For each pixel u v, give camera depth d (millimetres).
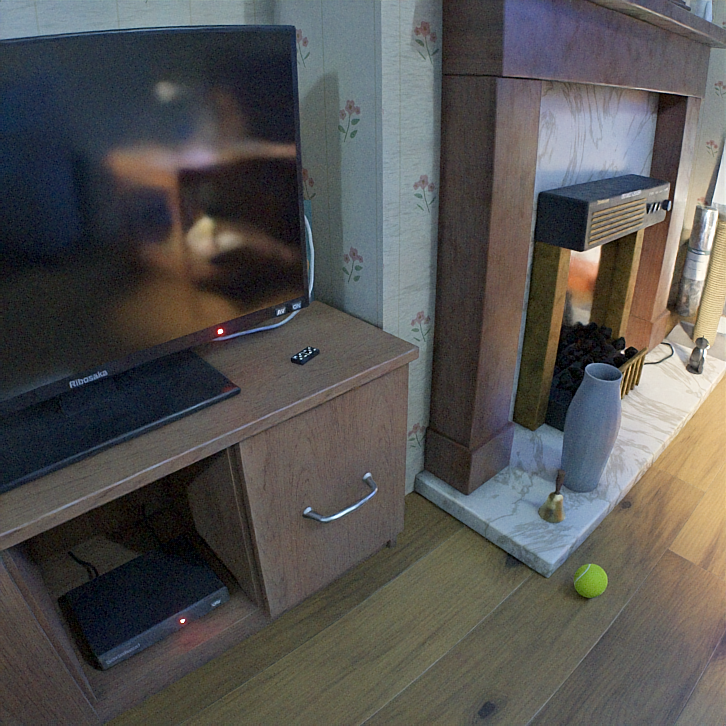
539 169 1128
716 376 1621
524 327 1313
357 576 1067
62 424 690
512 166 911
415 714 804
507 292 1036
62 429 680
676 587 988
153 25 812
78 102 546
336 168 964
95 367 678
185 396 750
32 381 625
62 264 604
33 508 563
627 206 1208
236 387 770
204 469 859
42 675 627
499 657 891
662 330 1795
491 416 1166
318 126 962
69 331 638
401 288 1011
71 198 583
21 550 759
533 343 1308
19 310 586
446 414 1174
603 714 776
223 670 877
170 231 684
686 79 1299
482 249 955
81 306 638
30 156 534
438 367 1145
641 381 1606
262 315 832
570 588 1014
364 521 990
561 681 838
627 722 758
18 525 538
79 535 1011
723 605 935
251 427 716
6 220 542
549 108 1078
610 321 1603
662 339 1832
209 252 733
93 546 1027
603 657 871
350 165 934
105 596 870
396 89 835
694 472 1294
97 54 538
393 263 974
